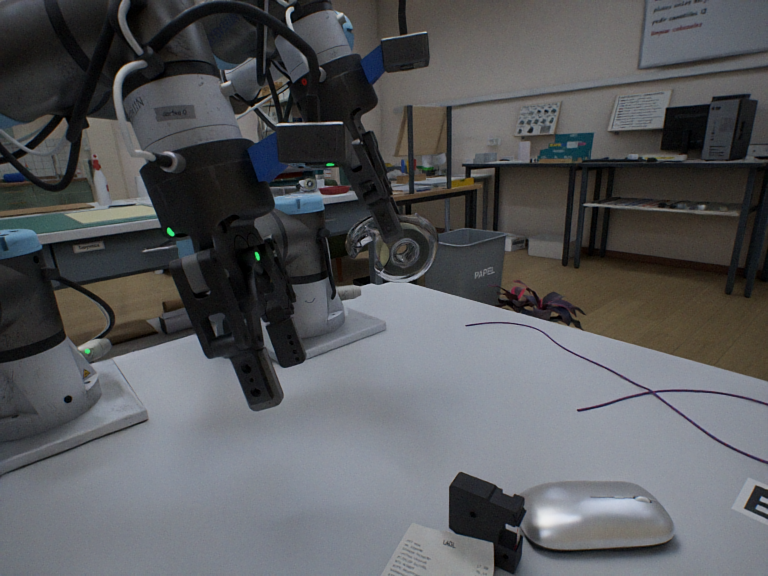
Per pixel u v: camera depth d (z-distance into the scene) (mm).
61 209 2021
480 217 5296
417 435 465
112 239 1541
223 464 436
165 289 3954
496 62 4666
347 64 398
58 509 389
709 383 532
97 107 333
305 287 680
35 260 469
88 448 470
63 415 488
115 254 1557
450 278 2330
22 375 465
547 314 2072
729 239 3528
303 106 415
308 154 273
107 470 435
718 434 442
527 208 4803
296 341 356
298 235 645
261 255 315
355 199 2130
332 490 396
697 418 469
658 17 3518
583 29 3961
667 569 308
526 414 491
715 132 3067
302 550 338
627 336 2574
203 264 240
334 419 500
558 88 4212
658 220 3878
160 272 4503
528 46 4371
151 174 267
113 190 5304
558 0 4059
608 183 4054
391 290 937
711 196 3550
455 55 5019
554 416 485
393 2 5502
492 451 435
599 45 3895
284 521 365
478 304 831
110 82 287
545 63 4286
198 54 269
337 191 2122
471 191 3358
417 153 3044
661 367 575
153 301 3638
